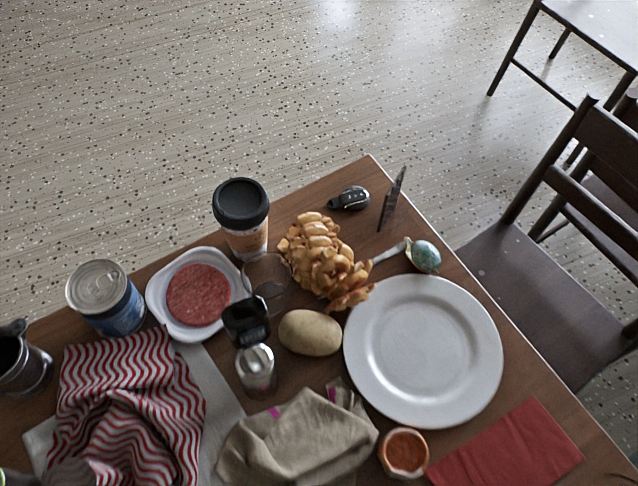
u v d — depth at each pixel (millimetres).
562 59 2248
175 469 738
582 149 1901
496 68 2217
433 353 842
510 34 2319
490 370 821
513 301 1211
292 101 2113
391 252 936
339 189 1004
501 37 2309
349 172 1024
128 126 2040
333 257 845
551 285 1232
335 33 2308
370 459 774
